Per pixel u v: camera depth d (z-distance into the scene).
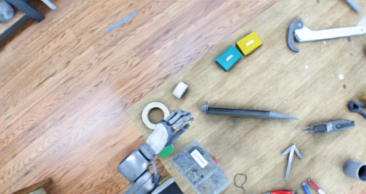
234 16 1.879
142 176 0.677
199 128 0.936
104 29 1.876
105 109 1.808
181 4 1.893
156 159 1.766
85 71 1.841
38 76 1.841
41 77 1.840
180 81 0.956
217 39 1.860
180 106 0.945
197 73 0.959
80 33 1.875
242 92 0.949
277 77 0.955
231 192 0.909
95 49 1.859
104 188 1.746
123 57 1.850
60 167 1.764
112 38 1.868
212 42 1.857
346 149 0.921
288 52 0.965
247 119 0.938
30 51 1.864
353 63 0.959
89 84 1.830
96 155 1.772
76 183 1.750
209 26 1.871
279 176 0.913
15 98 1.824
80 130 1.793
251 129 0.934
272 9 0.986
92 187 1.747
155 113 0.943
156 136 0.705
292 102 0.943
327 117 0.936
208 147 0.928
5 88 1.834
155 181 0.680
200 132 0.934
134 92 1.821
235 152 0.925
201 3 1.892
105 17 1.887
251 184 0.911
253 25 0.979
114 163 1.765
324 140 0.926
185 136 0.933
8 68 1.851
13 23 1.691
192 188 0.911
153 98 0.950
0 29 1.681
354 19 0.980
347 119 0.934
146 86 1.825
